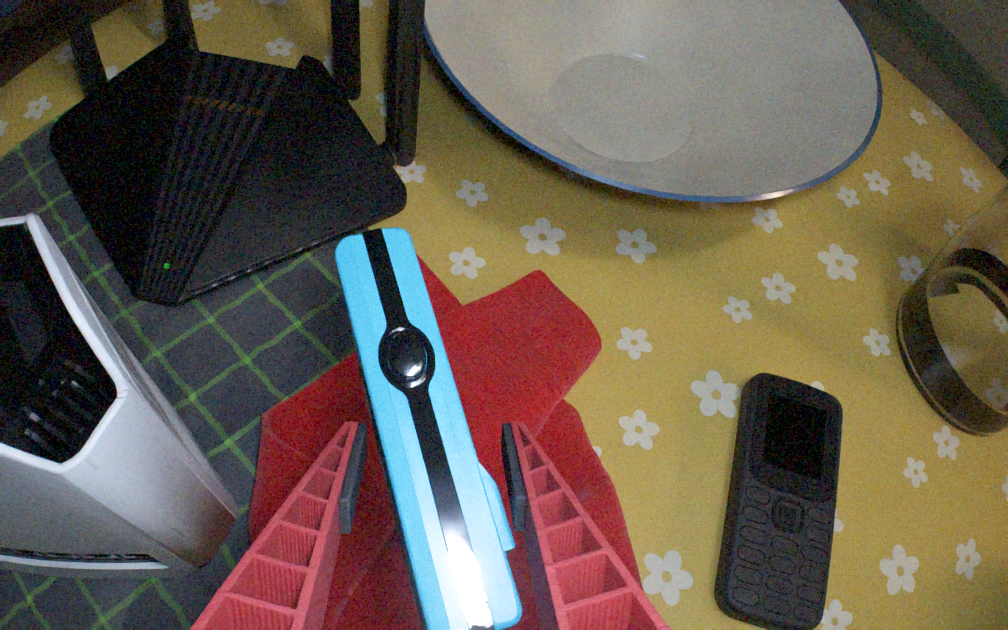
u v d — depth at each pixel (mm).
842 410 353
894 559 333
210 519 254
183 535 235
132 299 348
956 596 325
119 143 361
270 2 463
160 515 211
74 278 194
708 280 399
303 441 322
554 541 121
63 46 427
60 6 1471
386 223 390
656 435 350
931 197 458
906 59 1185
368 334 152
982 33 999
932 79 1164
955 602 323
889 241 432
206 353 340
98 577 279
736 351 379
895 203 449
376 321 154
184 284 337
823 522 322
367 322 154
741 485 327
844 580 326
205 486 237
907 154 474
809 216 432
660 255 403
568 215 409
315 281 366
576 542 124
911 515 346
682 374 368
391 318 154
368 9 470
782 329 389
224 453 318
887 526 341
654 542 324
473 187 410
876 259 423
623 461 341
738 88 434
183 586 289
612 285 389
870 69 382
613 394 357
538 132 362
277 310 355
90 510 184
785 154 369
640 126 438
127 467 179
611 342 372
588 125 433
